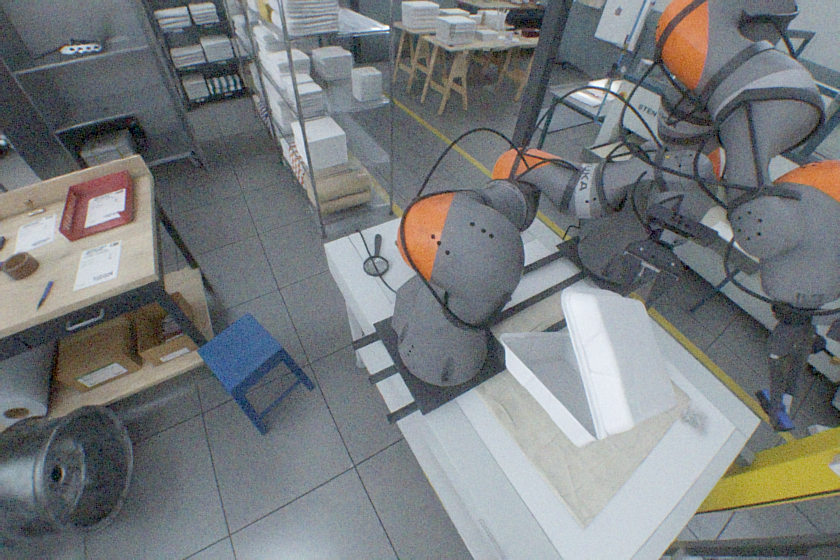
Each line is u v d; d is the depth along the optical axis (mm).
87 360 1330
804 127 401
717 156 710
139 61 2567
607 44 4946
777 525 1329
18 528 943
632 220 940
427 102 4179
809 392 1782
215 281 2133
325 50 2151
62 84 2370
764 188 395
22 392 1197
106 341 1397
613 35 4460
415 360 797
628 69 4686
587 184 736
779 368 438
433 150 3359
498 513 654
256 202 2687
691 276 2390
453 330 673
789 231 379
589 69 5380
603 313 454
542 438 757
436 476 1260
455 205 557
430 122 3789
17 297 980
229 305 2017
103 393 1394
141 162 1419
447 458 743
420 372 802
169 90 2292
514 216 700
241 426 1560
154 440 1478
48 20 2078
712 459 729
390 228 1209
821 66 3002
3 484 931
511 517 650
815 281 390
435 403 779
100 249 1140
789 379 473
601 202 724
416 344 775
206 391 1658
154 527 1252
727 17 456
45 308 961
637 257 627
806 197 374
